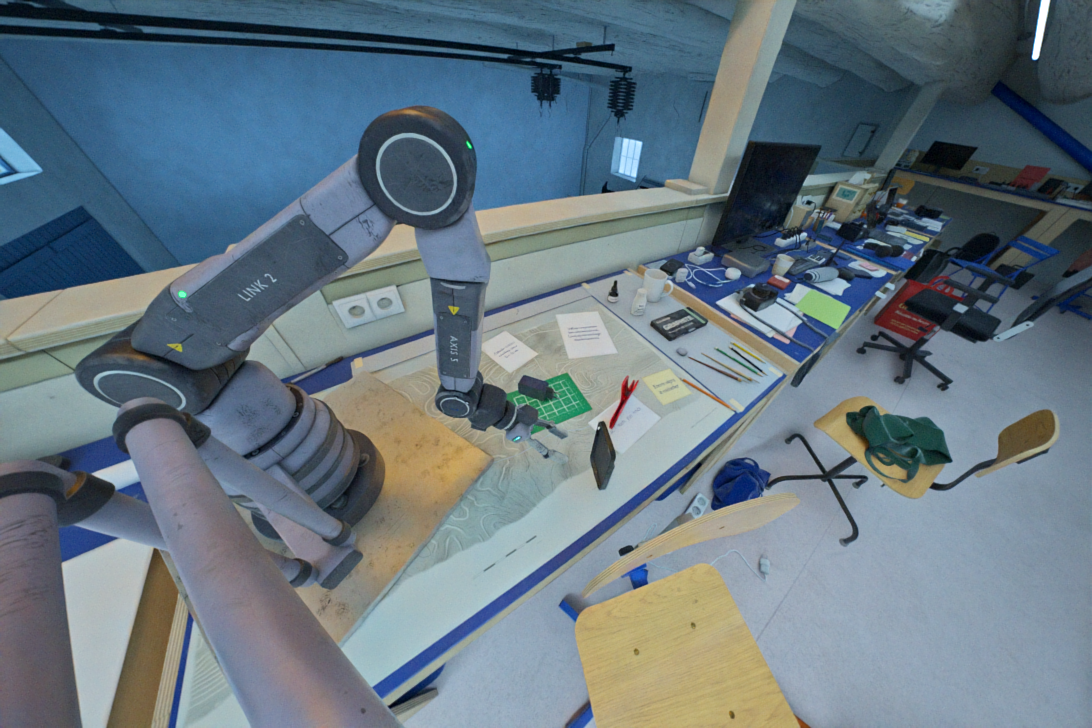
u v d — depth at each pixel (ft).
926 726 2.527
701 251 4.357
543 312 3.249
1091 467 4.808
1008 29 7.458
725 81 3.542
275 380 1.201
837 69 14.566
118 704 1.054
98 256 14.709
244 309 0.773
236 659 0.197
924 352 6.627
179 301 0.708
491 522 1.675
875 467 3.119
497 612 1.365
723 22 9.226
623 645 1.832
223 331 0.788
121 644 1.139
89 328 1.492
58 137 14.034
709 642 1.853
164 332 0.750
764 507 1.377
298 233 0.689
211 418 0.958
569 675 2.779
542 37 12.348
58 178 13.373
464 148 0.648
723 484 4.341
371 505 1.620
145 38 6.431
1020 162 11.482
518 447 2.051
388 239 2.436
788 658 2.912
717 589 2.073
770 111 18.608
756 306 3.426
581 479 1.906
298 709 0.176
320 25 10.636
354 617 1.259
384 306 2.538
